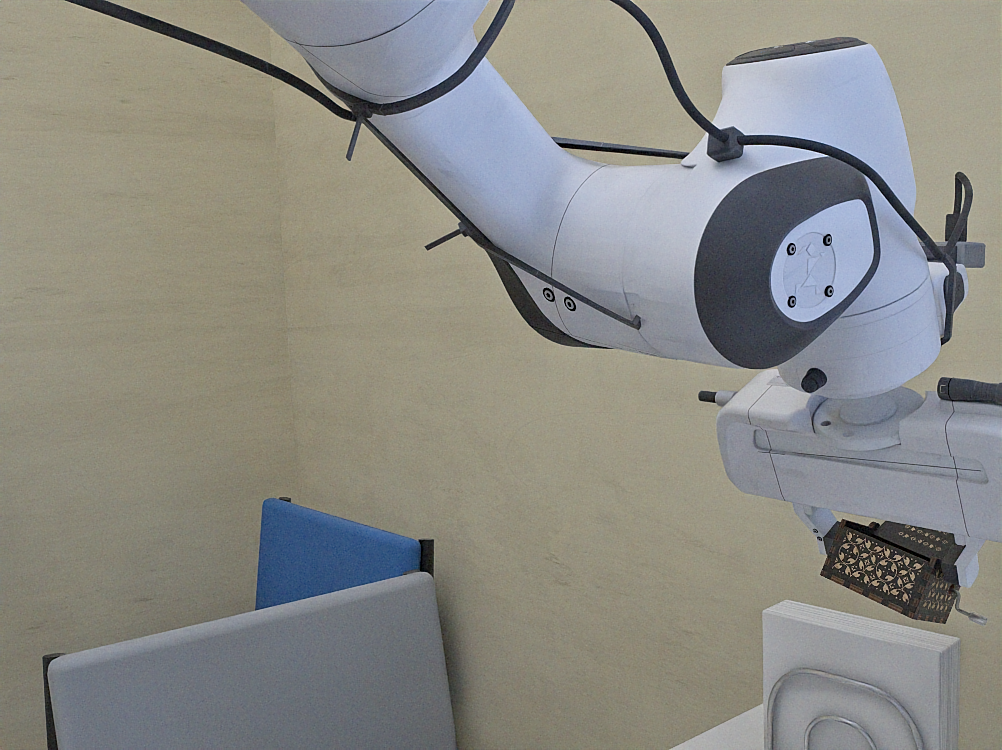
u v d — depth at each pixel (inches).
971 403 19.56
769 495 24.20
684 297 16.34
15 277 56.19
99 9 12.26
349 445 61.72
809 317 16.55
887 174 17.95
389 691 42.94
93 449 59.42
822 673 28.78
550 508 46.55
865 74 17.41
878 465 21.44
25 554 57.15
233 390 64.98
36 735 57.84
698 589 39.56
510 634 50.04
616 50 40.34
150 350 61.38
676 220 16.47
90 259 58.83
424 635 44.29
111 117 59.19
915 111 30.37
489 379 49.42
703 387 38.39
